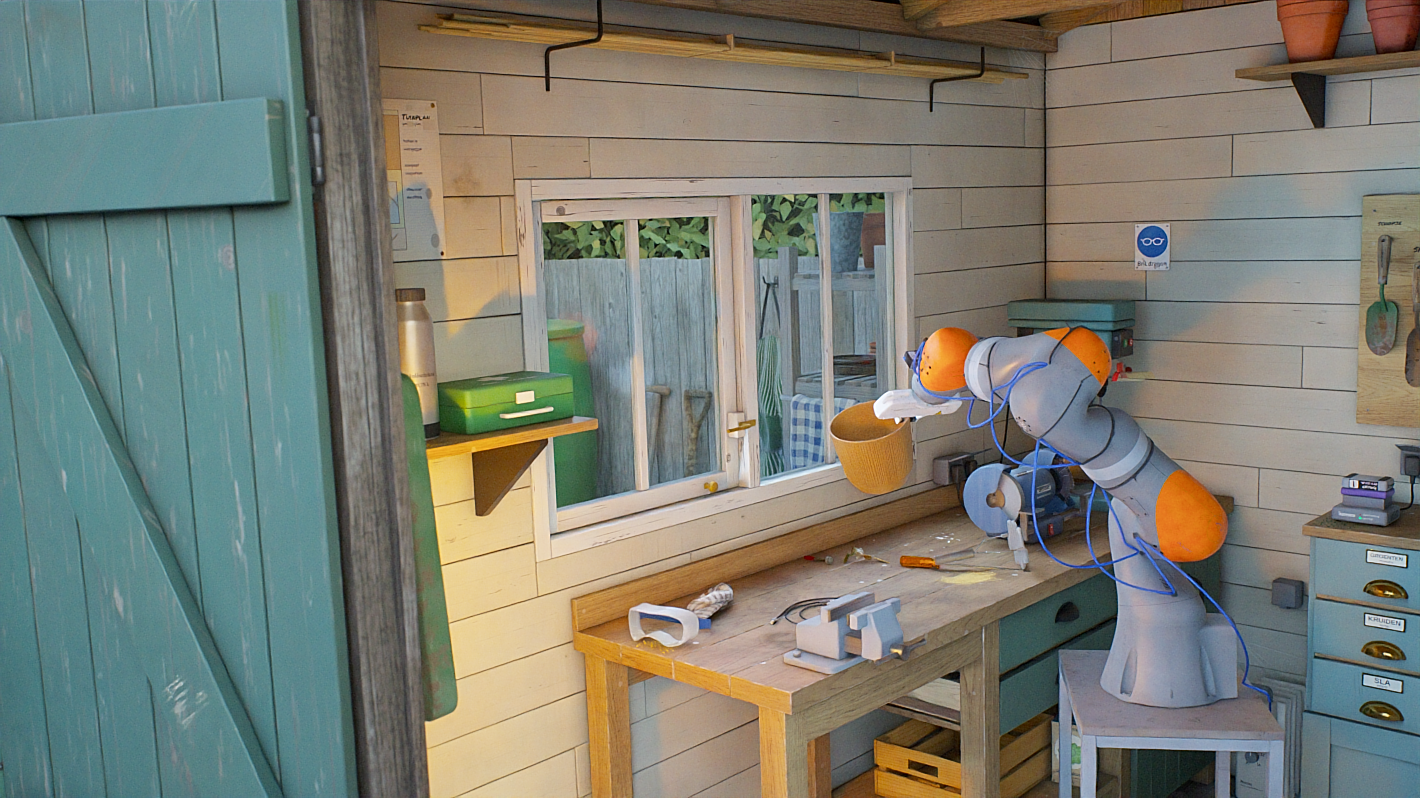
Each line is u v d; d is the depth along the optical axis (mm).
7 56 1465
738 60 3104
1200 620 2648
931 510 3837
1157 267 3997
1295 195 3698
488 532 2701
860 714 2680
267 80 1294
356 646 1390
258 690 1421
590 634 2846
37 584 1571
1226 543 3964
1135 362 4087
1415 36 3340
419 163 2518
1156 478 2550
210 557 1426
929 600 2999
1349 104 3572
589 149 2830
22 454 1550
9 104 1475
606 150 2862
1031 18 4065
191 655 1430
